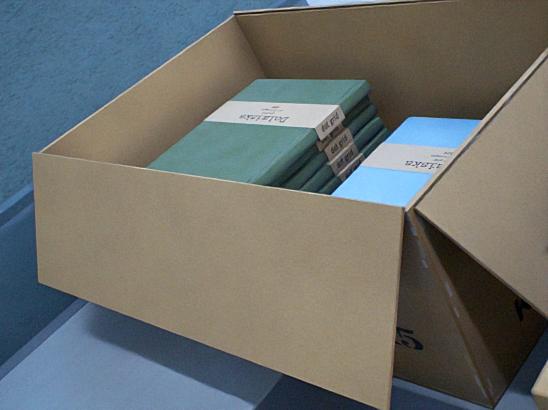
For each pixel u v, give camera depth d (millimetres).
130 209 582
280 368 493
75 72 835
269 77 865
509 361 552
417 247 432
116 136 732
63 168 640
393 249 416
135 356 744
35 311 830
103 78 863
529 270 429
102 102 868
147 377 711
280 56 823
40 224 682
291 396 628
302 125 676
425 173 629
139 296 592
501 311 525
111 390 714
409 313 503
